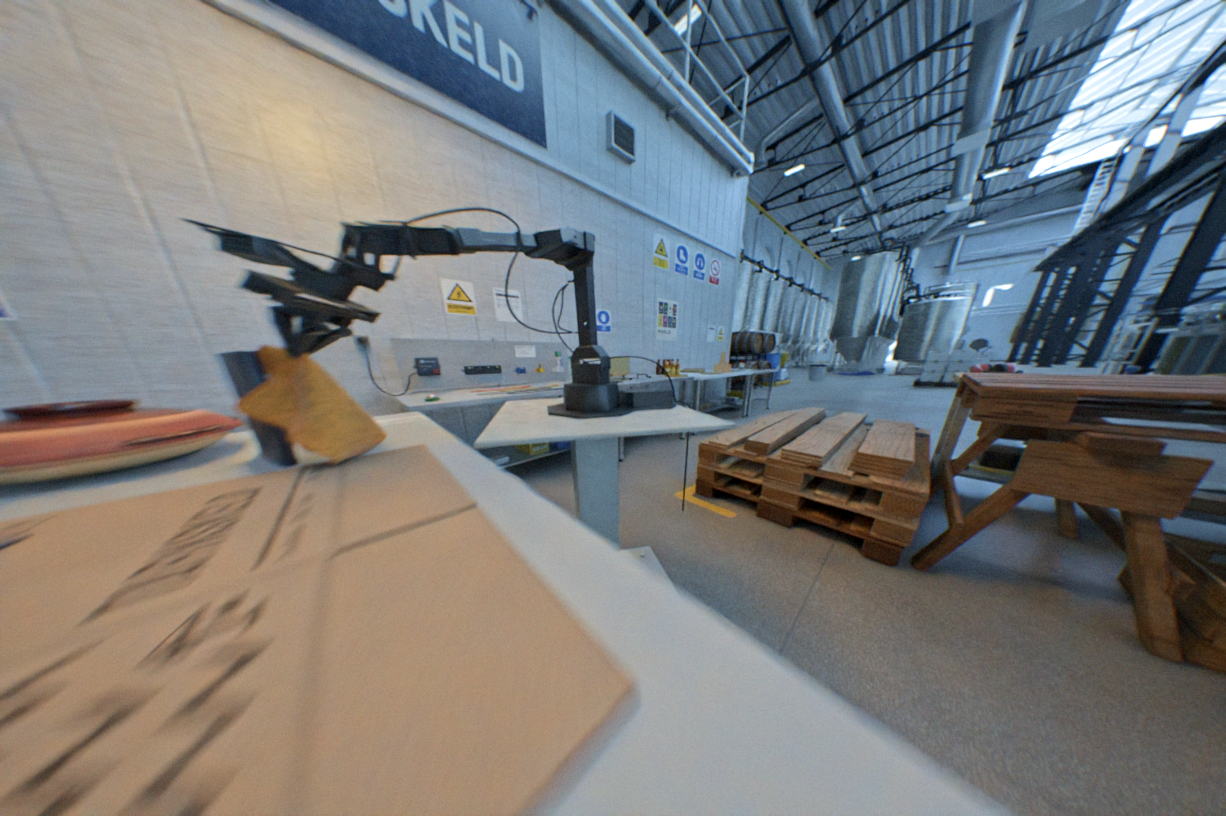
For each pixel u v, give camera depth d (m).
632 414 0.579
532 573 0.169
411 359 1.510
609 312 2.693
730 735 0.098
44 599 0.157
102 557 0.192
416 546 0.196
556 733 0.096
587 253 0.508
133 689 0.112
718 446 1.409
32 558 0.192
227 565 0.181
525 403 0.761
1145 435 0.652
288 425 0.354
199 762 0.091
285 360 0.350
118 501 0.273
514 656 0.121
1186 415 0.781
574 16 1.943
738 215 3.846
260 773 0.088
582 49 2.024
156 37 1.026
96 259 1.035
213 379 1.263
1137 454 0.657
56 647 0.130
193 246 1.161
